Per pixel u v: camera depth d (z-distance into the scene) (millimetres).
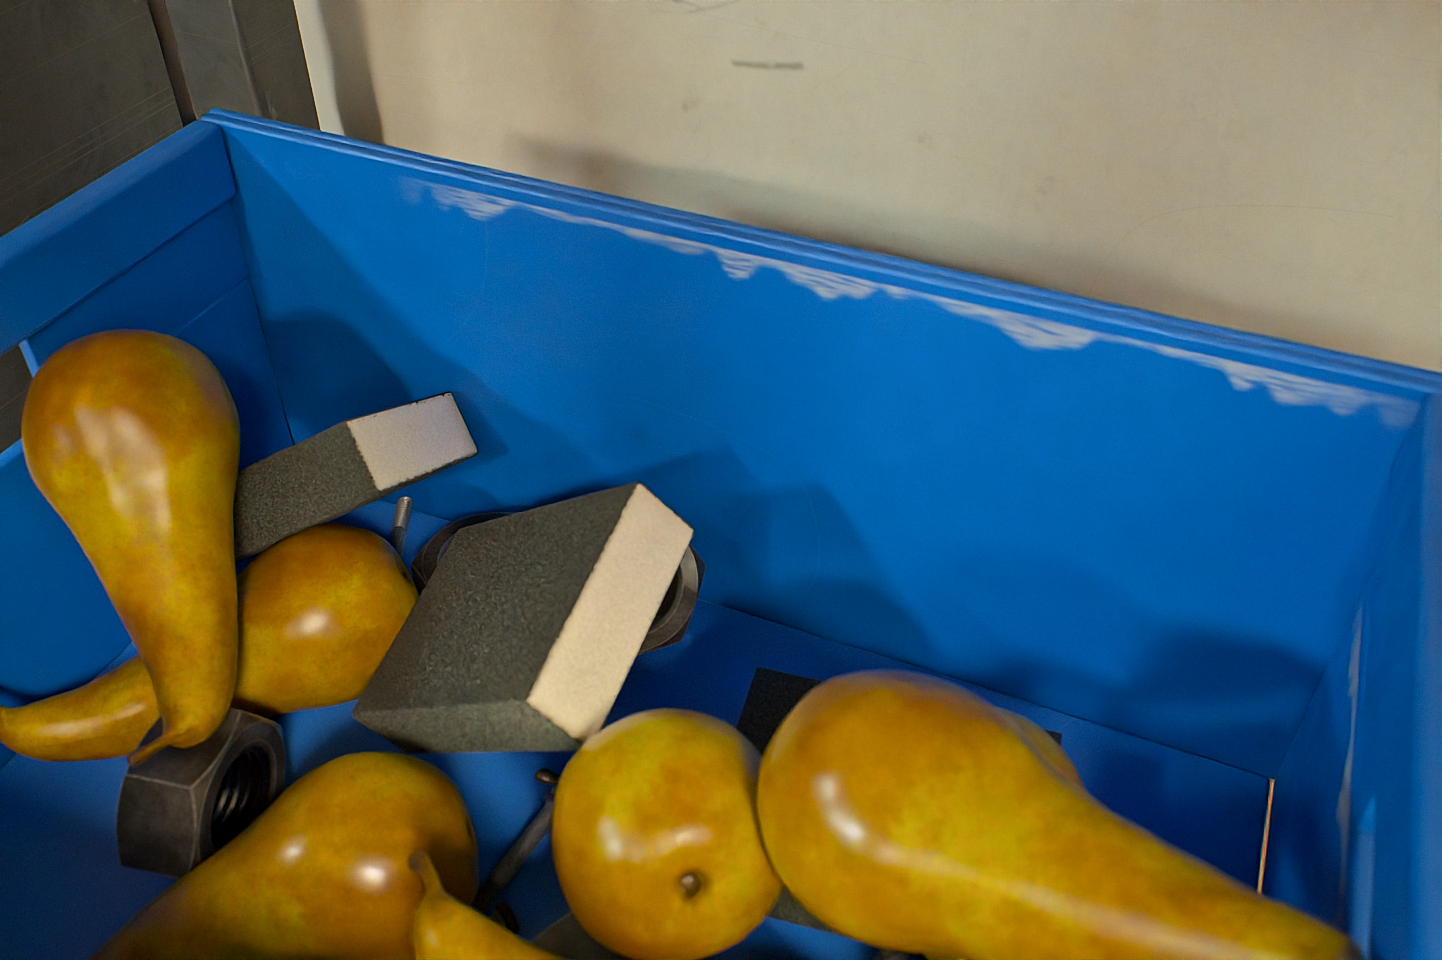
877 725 285
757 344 415
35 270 393
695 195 640
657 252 409
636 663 473
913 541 439
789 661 474
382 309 474
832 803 282
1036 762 285
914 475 422
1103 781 435
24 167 634
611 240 413
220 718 380
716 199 636
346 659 424
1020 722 349
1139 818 424
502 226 427
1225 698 426
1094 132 543
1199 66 511
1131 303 582
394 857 349
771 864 315
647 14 591
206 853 382
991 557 430
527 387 468
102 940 391
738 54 585
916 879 274
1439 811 239
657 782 311
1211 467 376
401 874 349
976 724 289
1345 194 518
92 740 413
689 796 309
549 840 417
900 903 276
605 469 478
